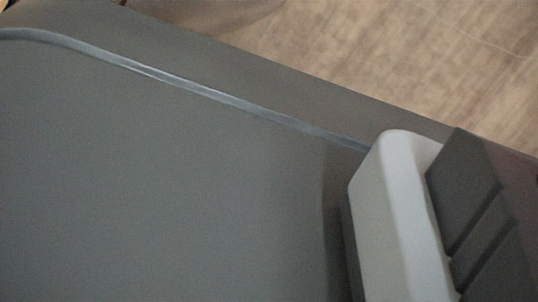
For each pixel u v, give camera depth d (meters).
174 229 0.084
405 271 0.075
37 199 0.081
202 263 0.082
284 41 0.295
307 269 0.086
